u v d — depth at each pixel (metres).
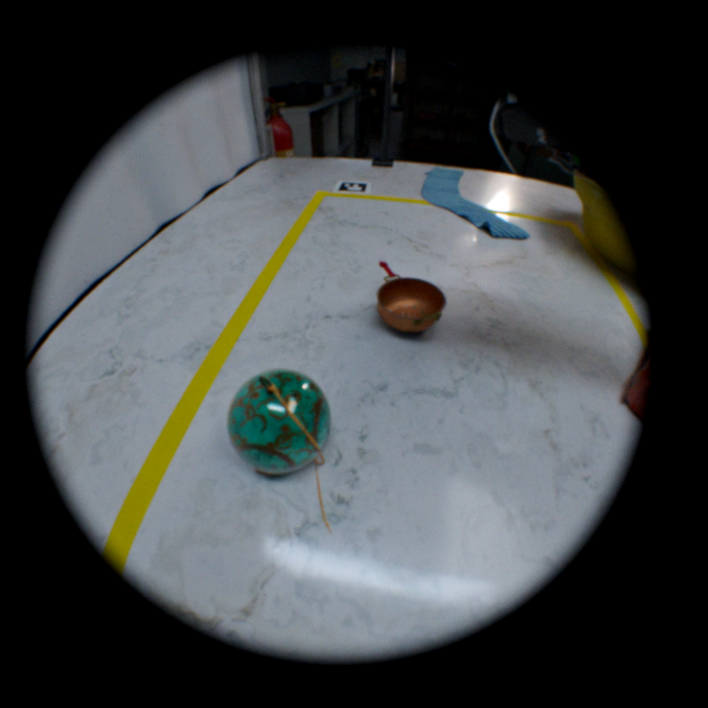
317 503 0.197
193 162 0.556
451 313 0.328
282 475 0.211
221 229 0.487
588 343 0.294
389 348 0.294
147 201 0.467
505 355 0.285
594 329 0.309
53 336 0.318
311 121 1.581
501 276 0.378
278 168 0.733
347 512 0.193
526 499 0.192
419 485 0.204
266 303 0.346
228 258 0.419
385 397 0.255
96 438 0.228
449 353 0.288
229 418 0.178
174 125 0.463
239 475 0.211
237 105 0.655
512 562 0.165
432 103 3.679
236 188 0.634
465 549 0.174
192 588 0.158
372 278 0.376
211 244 0.451
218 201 0.582
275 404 0.168
